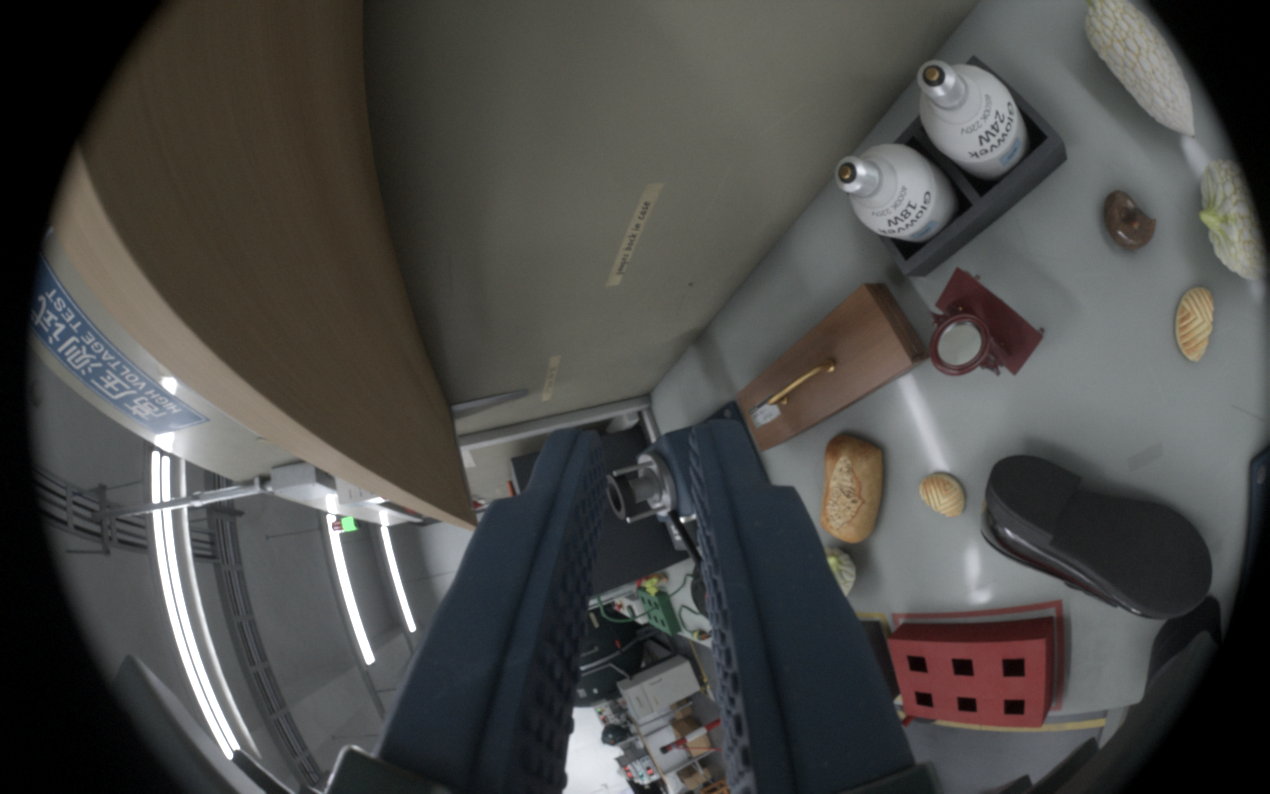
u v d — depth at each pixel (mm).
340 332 125
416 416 277
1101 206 128
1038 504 183
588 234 350
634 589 1341
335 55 80
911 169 205
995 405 262
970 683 233
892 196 216
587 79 198
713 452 67
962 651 253
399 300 274
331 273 117
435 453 335
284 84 51
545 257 358
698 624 943
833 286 414
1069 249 169
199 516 1011
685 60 202
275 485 494
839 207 376
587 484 64
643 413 949
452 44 139
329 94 87
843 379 378
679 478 577
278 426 74
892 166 208
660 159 289
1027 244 204
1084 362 175
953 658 265
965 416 293
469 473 1065
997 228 226
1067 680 138
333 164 110
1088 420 175
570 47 171
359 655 1639
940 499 312
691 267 469
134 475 525
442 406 489
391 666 2352
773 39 194
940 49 196
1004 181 178
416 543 4197
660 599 1092
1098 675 102
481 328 427
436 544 4298
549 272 382
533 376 605
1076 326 178
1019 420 240
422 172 214
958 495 297
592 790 3268
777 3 163
